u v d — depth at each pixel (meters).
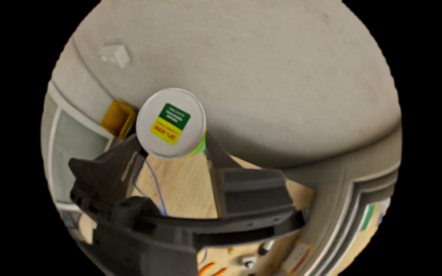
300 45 0.150
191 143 0.118
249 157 0.874
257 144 0.609
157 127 0.117
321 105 0.235
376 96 0.103
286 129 0.392
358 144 0.245
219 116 0.515
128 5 0.124
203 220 0.061
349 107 0.185
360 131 0.206
